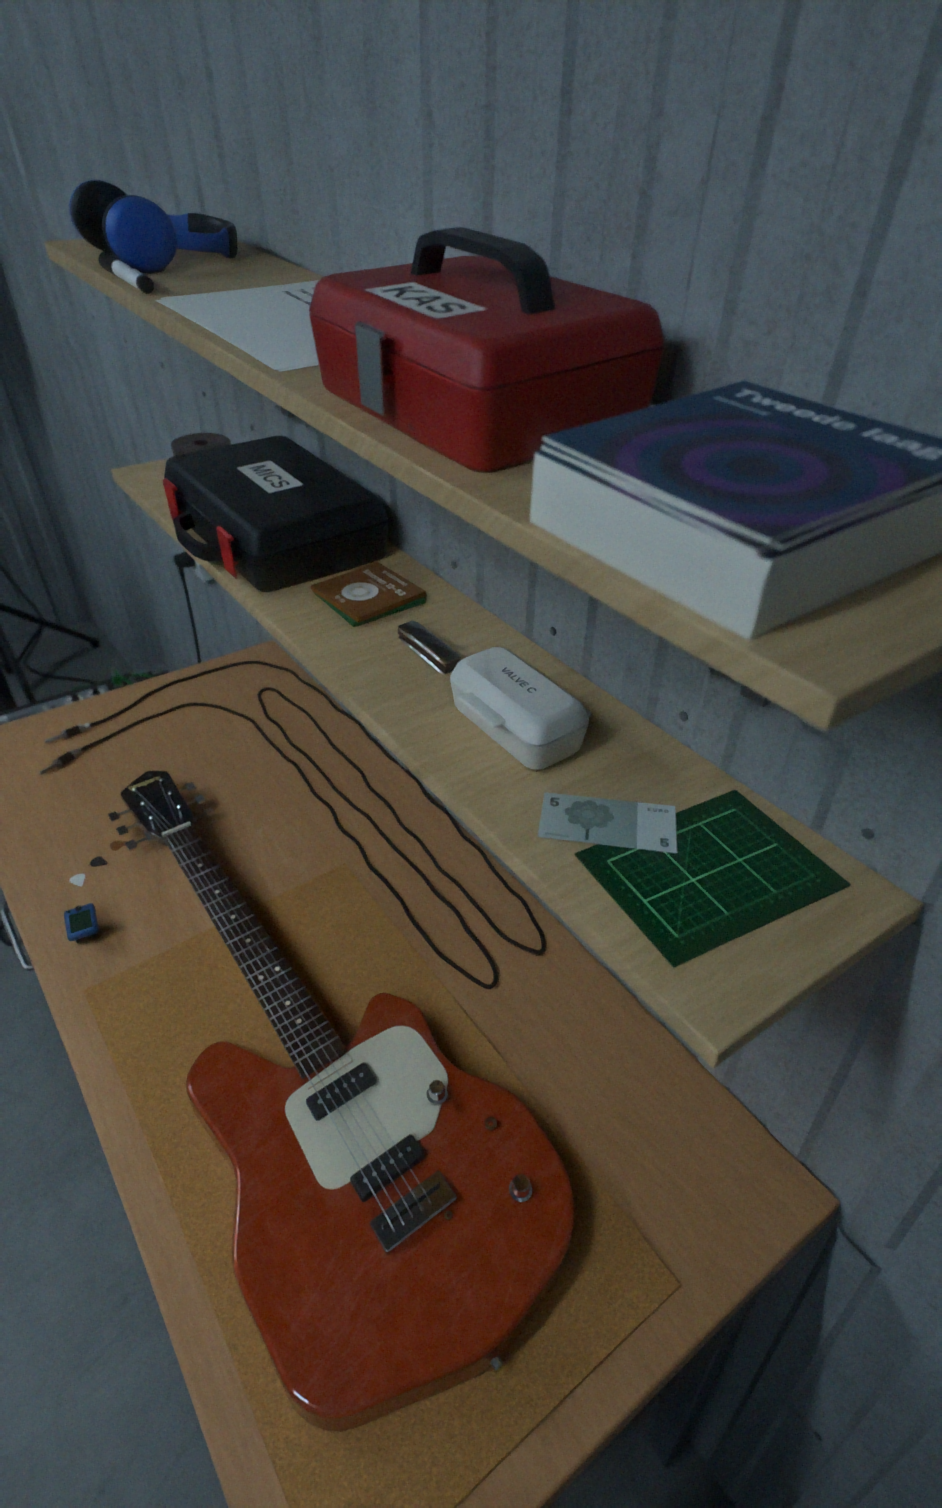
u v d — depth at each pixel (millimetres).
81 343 2127
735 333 661
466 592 1092
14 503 3208
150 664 2985
